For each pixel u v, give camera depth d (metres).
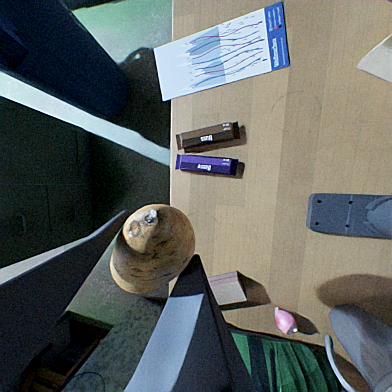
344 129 0.195
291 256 0.226
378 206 0.180
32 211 0.827
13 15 0.488
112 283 1.278
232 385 0.053
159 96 1.016
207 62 0.222
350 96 0.190
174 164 0.251
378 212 0.176
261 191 0.225
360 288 0.210
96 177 1.199
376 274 0.204
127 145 1.108
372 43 0.180
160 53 0.235
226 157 0.231
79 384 0.687
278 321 0.218
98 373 0.729
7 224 0.735
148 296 1.210
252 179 0.226
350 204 0.195
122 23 1.019
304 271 0.224
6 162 0.725
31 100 1.262
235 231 0.240
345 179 0.200
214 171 0.224
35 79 0.670
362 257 0.206
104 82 0.855
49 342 1.288
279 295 0.236
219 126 0.215
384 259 0.200
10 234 0.747
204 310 0.077
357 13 0.180
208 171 0.227
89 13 1.064
